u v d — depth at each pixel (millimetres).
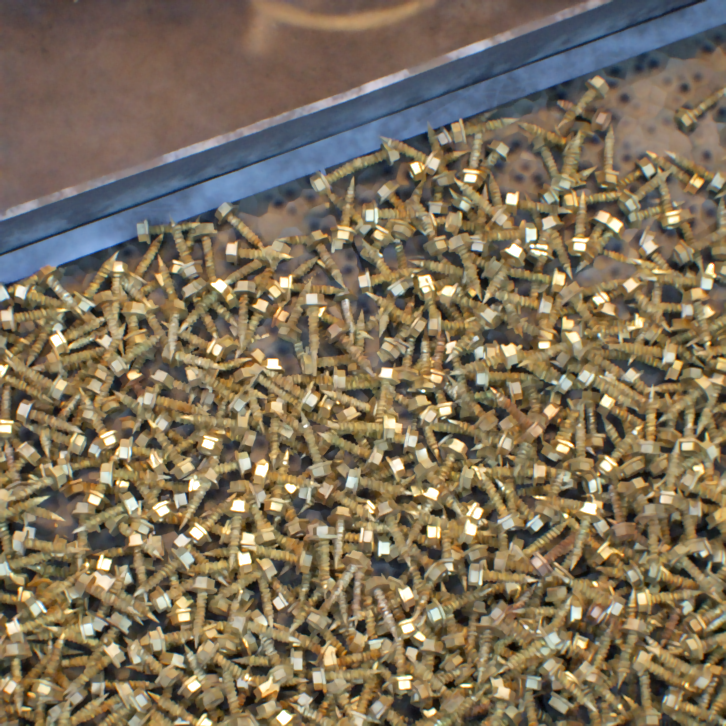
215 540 900
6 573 880
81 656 885
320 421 914
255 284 928
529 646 850
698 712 873
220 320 925
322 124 928
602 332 919
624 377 910
